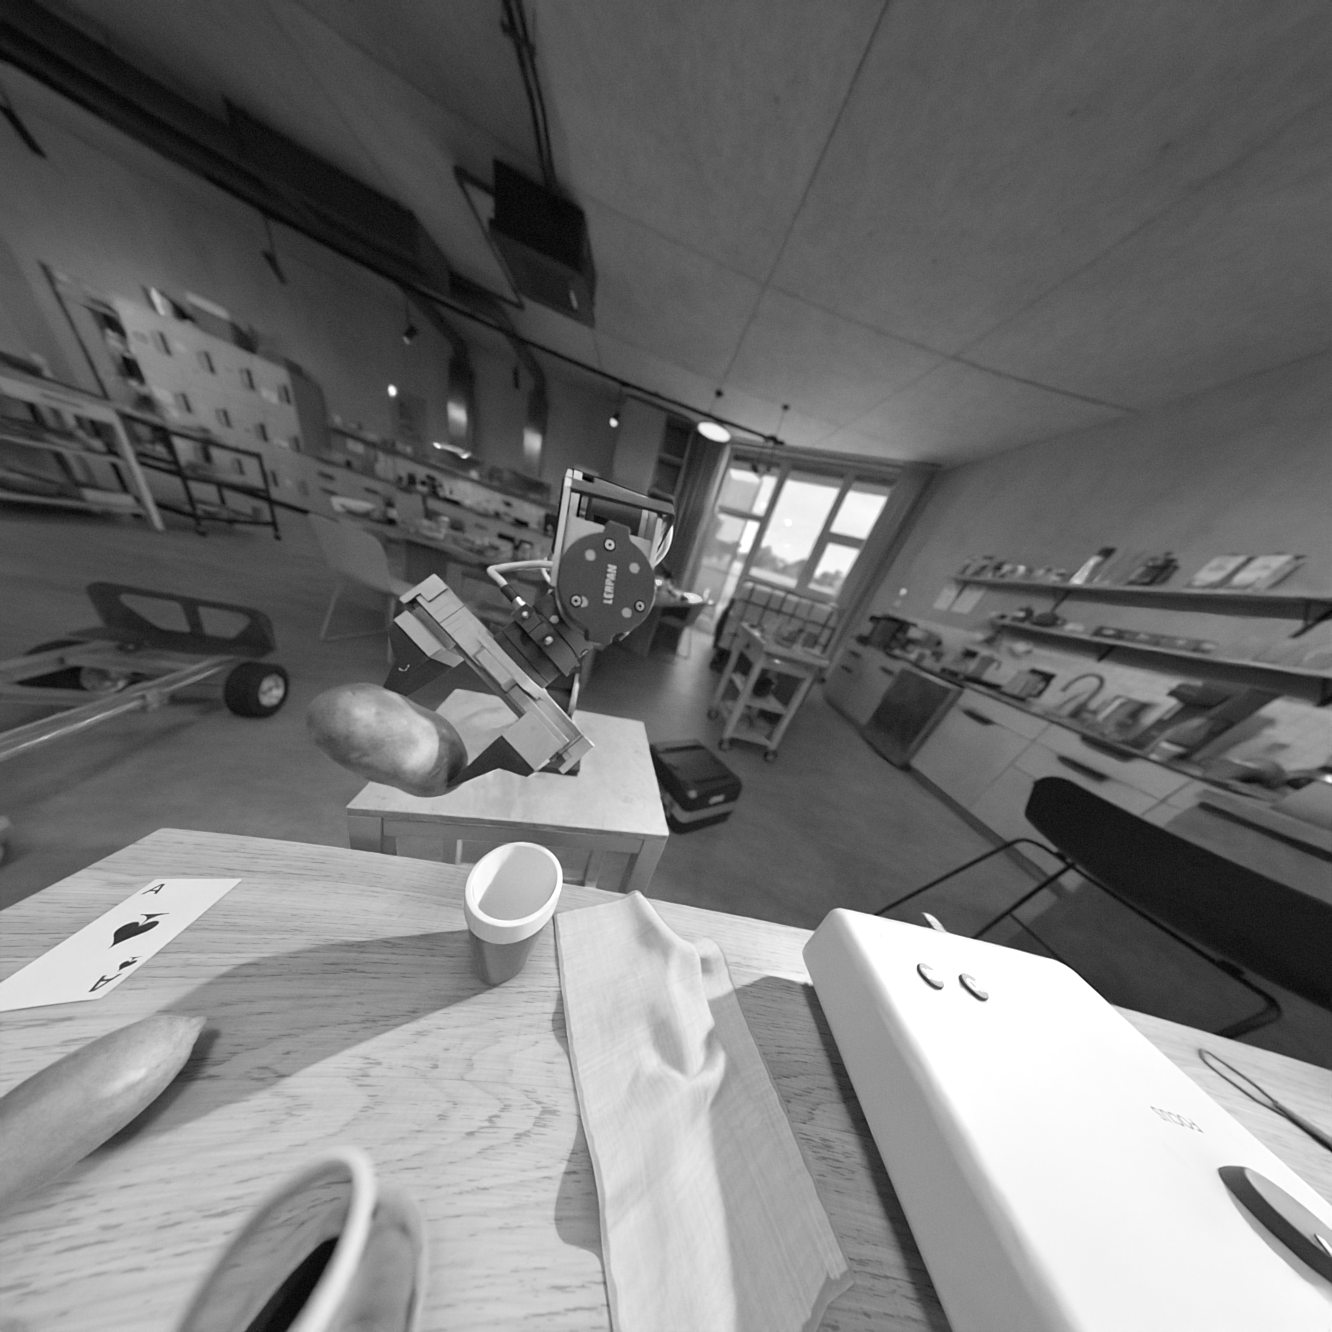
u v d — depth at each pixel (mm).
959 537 3973
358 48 2245
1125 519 2759
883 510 4637
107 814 1152
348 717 202
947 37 1483
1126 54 1463
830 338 2838
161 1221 232
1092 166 1698
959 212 1903
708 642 5995
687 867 1524
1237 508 2353
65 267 5114
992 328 2436
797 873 1684
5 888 974
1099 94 1538
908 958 361
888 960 351
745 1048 357
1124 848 902
